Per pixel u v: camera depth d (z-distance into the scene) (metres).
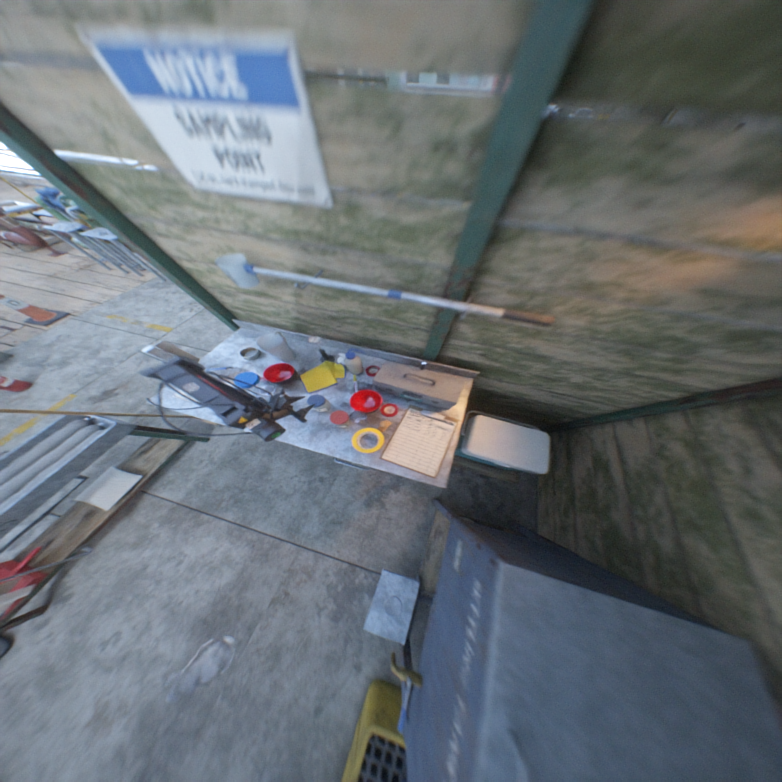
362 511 1.375
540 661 0.445
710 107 0.262
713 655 0.457
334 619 1.098
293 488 1.438
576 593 0.506
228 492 1.413
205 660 1.009
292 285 0.791
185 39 0.316
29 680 0.961
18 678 0.963
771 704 0.422
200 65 0.336
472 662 0.507
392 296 0.593
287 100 0.347
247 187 0.494
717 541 0.634
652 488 0.836
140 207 0.636
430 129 0.339
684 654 0.456
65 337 2.159
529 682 0.429
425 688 0.647
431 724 0.557
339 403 0.889
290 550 1.251
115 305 2.469
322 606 1.124
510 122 0.282
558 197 0.374
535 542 0.905
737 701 0.423
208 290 0.981
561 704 0.414
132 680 0.970
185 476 1.460
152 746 0.877
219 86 0.352
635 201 0.354
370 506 1.392
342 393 0.917
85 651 1.013
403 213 0.464
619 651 0.456
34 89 0.426
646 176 0.326
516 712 0.408
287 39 0.293
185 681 0.972
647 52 0.241
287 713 0.933
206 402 0.497
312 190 0.464
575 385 0.928
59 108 0.446
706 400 0.745
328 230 0.548
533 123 0.278
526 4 0.234
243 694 0.957
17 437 1.575
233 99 0.362
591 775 0.373
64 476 0.940
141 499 1.375
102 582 1.150
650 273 0.448
